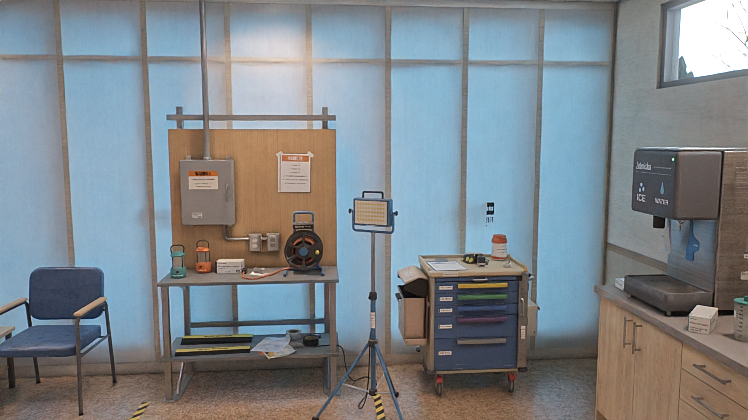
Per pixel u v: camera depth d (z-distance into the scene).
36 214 4.315
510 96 4.542
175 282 3.951
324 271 4.276
